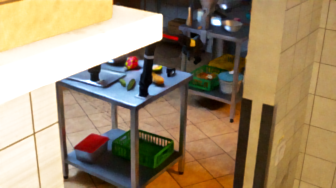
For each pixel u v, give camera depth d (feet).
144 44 1.207
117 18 1.189
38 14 0.960
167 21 22.715
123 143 12.642
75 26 1.061
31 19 0.948
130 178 11.125
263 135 5.664
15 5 0.905
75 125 14.841
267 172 5.912
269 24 5.153
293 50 5.564
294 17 5.294
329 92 6.485
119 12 1.247
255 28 5.265
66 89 17.442
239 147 5.925
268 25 5.164
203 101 16.855
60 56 0.965
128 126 14.903
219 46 20.272
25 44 0.958
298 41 5.643
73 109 15.900
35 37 0.969
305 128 6.877
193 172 12.595
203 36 14.678
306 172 7.107
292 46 5.494
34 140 2.358
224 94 15.584
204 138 14.356
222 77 15.390
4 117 2.158
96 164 11.635
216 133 14.665
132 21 1.166
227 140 14.275
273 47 5.217
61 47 0.966
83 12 1.070
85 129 14.619
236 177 6.109
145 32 1.198
